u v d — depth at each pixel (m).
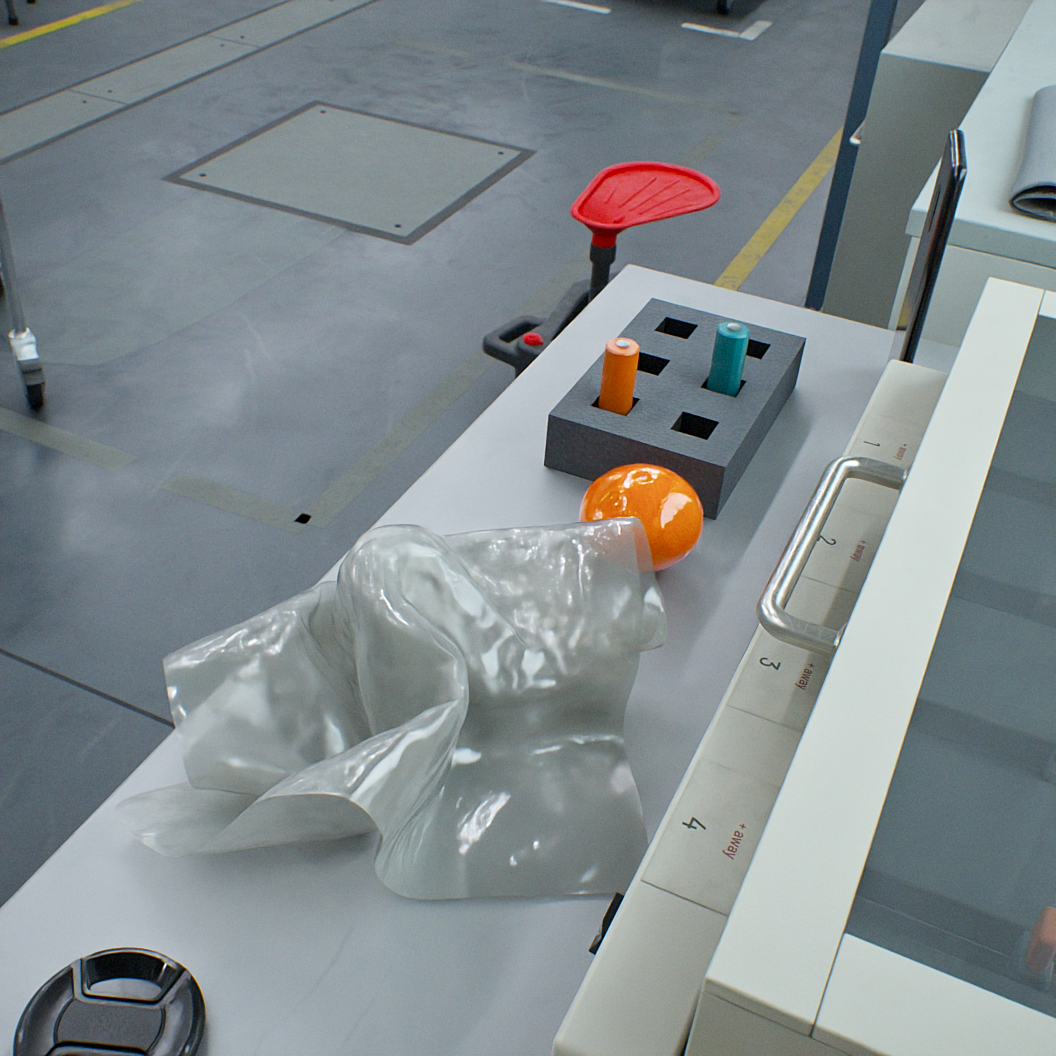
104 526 1.899
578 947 0.461
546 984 0.448
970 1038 0.308
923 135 1.624
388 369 2.315
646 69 3.810
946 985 0.319
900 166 1.656
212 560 1.850
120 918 0.460
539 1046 0.429
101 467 2.019
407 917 0.467
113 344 2.328
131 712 1.601
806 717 0.473
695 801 0.438
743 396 0.713
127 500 1.954
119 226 2.730
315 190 2.940
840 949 0.326
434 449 2.115
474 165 3.118
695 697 0.568
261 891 0.472
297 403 2.204
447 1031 0.432
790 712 0.475
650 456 0.672
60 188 2.870
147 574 1.817
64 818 1.463
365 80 3.582
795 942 0.327
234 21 3.953
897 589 0.445
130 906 0.464
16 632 1.705
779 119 3.522
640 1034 0.367
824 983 0.318
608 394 0.689
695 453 0.664
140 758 1.542
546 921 0.469
